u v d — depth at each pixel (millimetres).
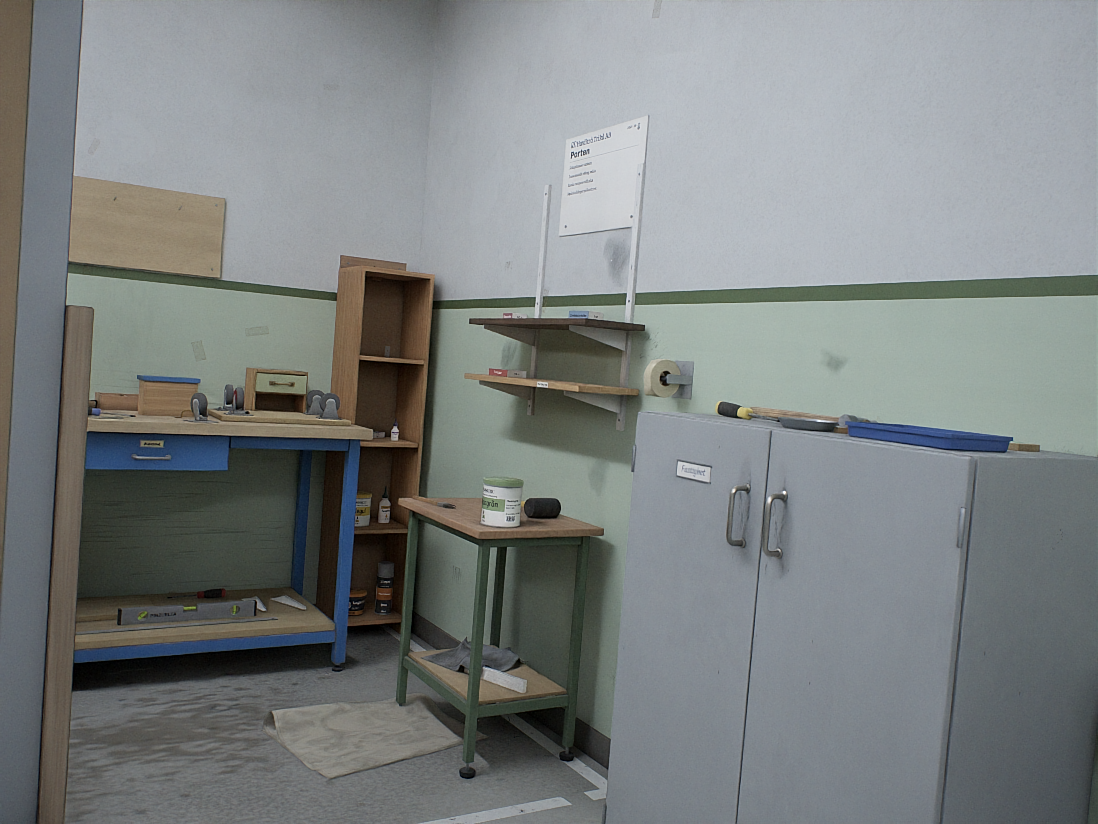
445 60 3977
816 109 2211
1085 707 1580
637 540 2040
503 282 3463
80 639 3022
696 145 2572
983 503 1401
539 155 3283
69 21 876
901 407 1975
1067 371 1681
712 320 2485
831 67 2178
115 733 2751
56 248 885
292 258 3837
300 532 3858
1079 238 1674
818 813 1587
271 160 3766
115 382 3543
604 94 2960
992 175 1822
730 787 1767
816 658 1606
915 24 1988
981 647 1425
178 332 3641
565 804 2527
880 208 2043
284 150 3788
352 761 2675
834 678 1571
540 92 3296
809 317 2200
